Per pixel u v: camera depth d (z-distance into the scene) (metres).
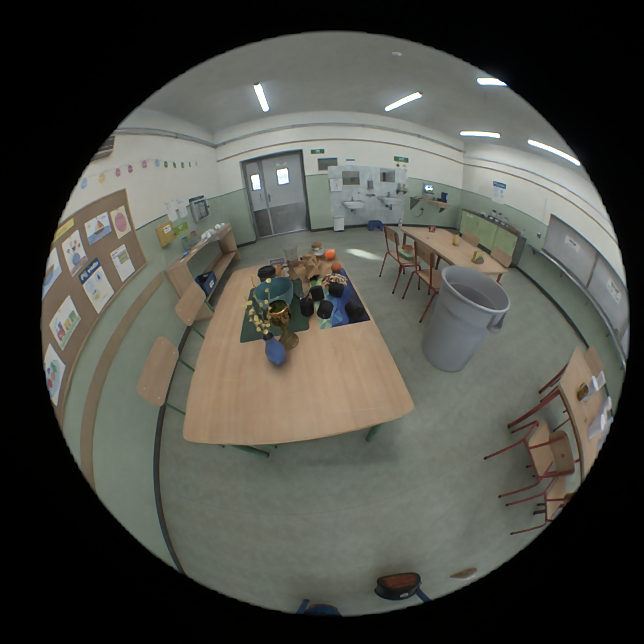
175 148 0.920
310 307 0.786
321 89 1.072
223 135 1.856
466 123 1.290
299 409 0.514
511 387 1.065
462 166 3.039
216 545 0.318
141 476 0.415
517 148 1.015
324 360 0.641
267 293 0.858
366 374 0.591
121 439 0.429
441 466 0.796
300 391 0.558
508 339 1.446
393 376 0.577
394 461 0.885
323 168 3.046
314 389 0.562
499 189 2.347
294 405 0.524
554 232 1.404
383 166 3.152
